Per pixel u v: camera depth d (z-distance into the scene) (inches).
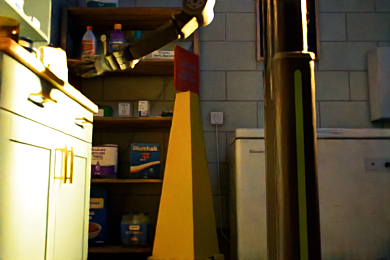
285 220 42.28
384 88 112.98
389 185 92.66
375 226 91.40
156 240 87.44
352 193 92.46
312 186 42.57
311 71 44.57
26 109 48.36
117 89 120.35
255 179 93.04
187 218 84.61
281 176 43.17
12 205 45.42
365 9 123.41
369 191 92.50
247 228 91.50
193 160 87.88
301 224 41.92
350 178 92.94
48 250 55.65
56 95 58.76
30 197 50.36
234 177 97.69
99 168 106.08
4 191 42.83
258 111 119.15
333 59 121.24
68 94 63.50
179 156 89.05
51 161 56.80
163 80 120.66
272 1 47.86
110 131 118.68
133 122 108.55
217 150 117.03
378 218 91.64
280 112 44.07
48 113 55.58
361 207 92.01
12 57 45.05
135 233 102.55
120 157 117.49
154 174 105.21
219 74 120.82
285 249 41.93
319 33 122.44
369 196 92.34
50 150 57.00
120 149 117.82
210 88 120.22
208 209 89.58
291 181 42.55
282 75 44.39
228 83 120.41
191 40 122.34
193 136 89.57
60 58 71.87
